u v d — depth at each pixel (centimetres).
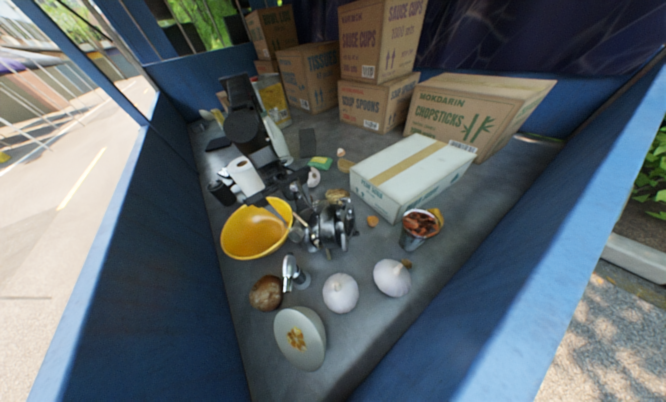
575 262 16.1
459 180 67.3
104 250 26.3
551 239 18.1
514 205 54.0
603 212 18.9
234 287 51.2
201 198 80.0
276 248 49.0
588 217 18.8
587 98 63.7
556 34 61.2
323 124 124.6
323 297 41.8
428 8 83.2
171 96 159.3
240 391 33.1
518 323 13.8
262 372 37.3
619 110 40.7
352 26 80.0
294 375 36.2
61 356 17.1
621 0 49.4
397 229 56.4
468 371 12.6
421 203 57.2
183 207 57.9
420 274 46.0
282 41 141.4
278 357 38.6
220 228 68.6
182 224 50.7
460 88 65.6
